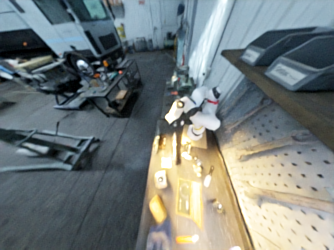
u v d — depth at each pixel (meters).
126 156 1.709
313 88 0.174
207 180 0.680
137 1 5.179
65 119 2.534
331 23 0.253
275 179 0.346
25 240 1.109
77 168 1.545
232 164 0.592
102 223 1.156
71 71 2.500
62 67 2.252
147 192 0.666
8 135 0.915
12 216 1.265
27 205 1.333
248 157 0.470
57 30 2.740
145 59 5.797
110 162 1.657
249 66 0.271
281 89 0.186
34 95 3.635
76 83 2.648
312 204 0.232
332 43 0.175
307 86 0.171
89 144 1.754
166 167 0.765
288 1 0.360
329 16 0.263
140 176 1.473
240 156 0.471
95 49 3.099
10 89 4.213
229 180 0.695
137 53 7.017
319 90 0.175
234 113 0.586
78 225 1.160
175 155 0.766
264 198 0.385
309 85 0.169
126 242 1.043
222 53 0.408
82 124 2.355
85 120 2.447
